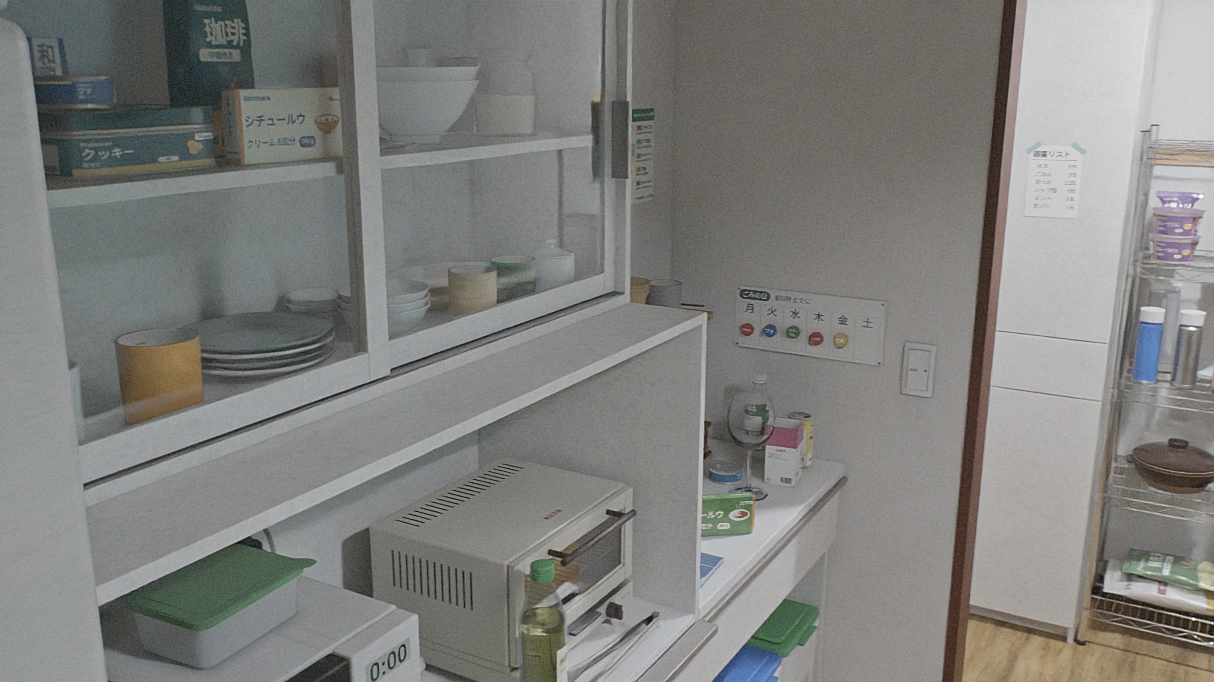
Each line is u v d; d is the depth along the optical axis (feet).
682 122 8.312
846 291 7.930
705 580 6.318
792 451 7.670
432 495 5.718
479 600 5.074
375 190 3.980
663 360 5.712
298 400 3.777
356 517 5.627
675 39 8.196
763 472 8.023
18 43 1.475
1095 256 10.357
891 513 8.119
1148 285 11.538
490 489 5.802
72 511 1.634
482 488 5.815
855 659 8.532
